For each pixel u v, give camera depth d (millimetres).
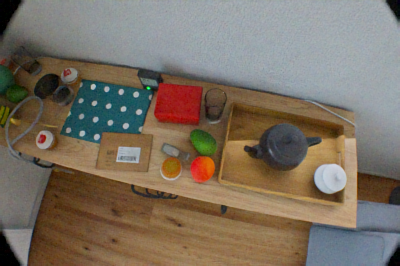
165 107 624
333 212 582
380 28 381
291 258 1228
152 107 698
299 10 411
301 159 522
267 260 1227
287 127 536
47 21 586
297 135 520
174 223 1305
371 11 354
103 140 653
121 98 707
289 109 697
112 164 627
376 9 344
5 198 1017
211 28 518
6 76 658
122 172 624
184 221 1309
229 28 506
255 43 534
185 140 659
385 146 929
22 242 1042
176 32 556
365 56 472
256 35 508
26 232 1085
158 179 617
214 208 1337
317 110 696
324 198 591
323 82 615
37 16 564
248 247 1255
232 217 1318
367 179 1392
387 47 420
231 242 1266
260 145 571
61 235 1262
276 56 562
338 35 441
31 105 704
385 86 547
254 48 553
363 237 706
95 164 631
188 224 1303
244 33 511
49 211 1314
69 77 689
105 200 1349
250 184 607
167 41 598
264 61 593
